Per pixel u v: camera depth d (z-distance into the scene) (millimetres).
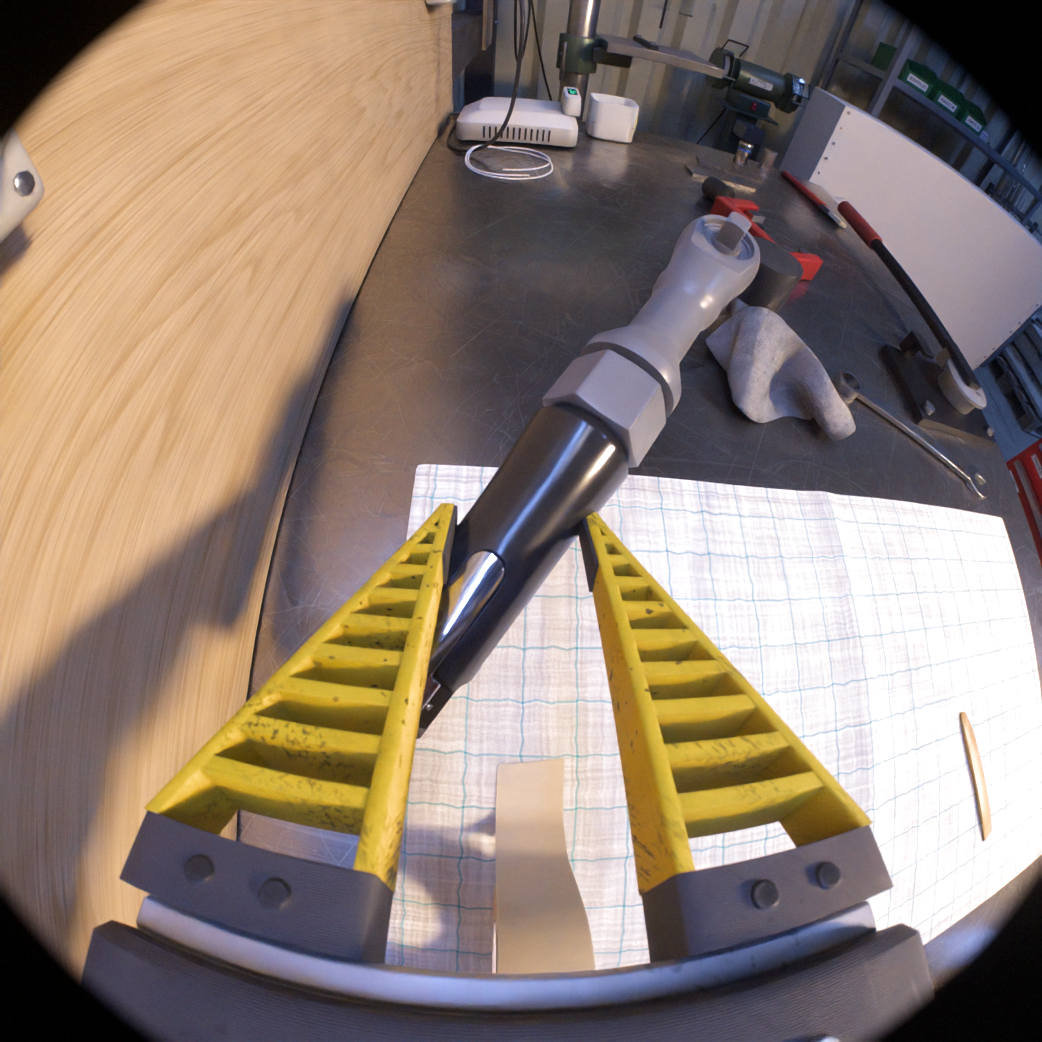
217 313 161
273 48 124
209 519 176
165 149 95
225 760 53
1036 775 184
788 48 976
